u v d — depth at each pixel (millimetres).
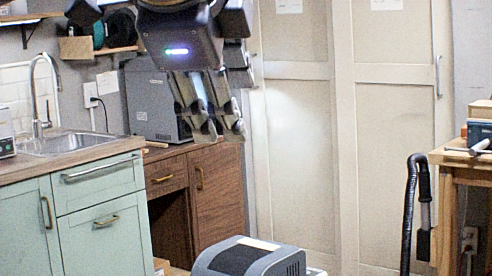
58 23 2932
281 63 3172
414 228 2848
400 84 2763
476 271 2661
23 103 2820
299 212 3284
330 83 3019
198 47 475
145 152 2954
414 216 2838
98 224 2447
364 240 3028
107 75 3175
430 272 2834
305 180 3224
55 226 2329
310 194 3221
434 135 2707
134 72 3165
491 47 2448
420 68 2682
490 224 2492
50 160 2284
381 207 2937
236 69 616
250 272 910
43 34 2876
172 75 519
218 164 3222
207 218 3189
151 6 461
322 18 2985
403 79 2742
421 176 2091
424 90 2697
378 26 2774
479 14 2452
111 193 2521
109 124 3210
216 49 486
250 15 502
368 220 2994
